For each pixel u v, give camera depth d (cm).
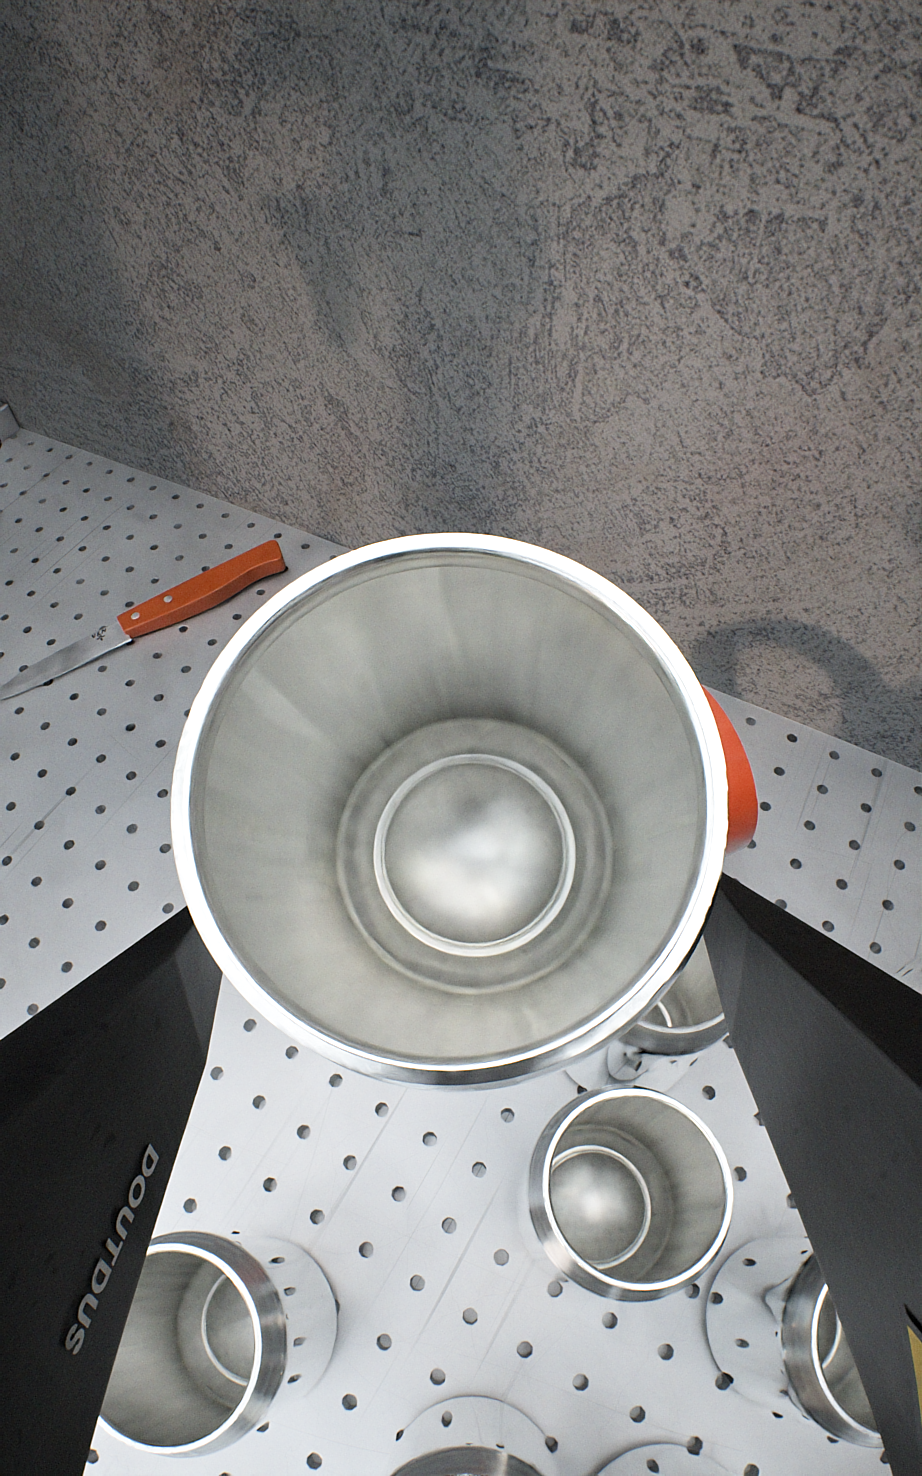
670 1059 26.6
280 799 13.7
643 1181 32.7
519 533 46.3
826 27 21.5
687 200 28.2
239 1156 33.9
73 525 59.0
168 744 46.9
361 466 49.0
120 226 43.5
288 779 13.9
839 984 7.5
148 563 56.1
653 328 32.9
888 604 36.9
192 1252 22.1
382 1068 7.5
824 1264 7.5
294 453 51.3
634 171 28.3
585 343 35.1
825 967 7.8
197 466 58.1
